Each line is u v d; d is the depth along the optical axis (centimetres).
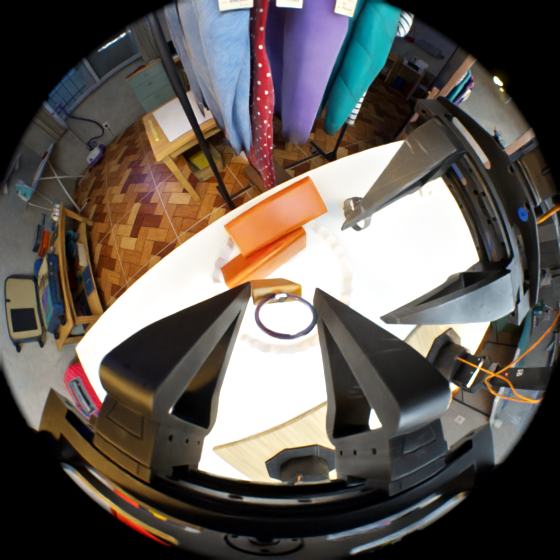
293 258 36.6
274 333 7.1
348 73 21.6
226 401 33.5
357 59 16.2
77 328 81.0
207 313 5.7
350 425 5.1
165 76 80.2
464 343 34.4
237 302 7.5
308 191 26.2
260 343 33.8
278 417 33.4
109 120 92.6
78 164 101.7
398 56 78.5
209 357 6.5
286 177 93.5
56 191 75.5
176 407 5.2
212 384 5.7
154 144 59.9
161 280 36.1
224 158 118.4
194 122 35.9
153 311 35.3
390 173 5.8
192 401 5.3
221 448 30.1
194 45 10.6
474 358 22.7
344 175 40.1
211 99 29.8
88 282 88.5
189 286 36.2
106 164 118.7
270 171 57.5
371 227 38.7
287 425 31.7
